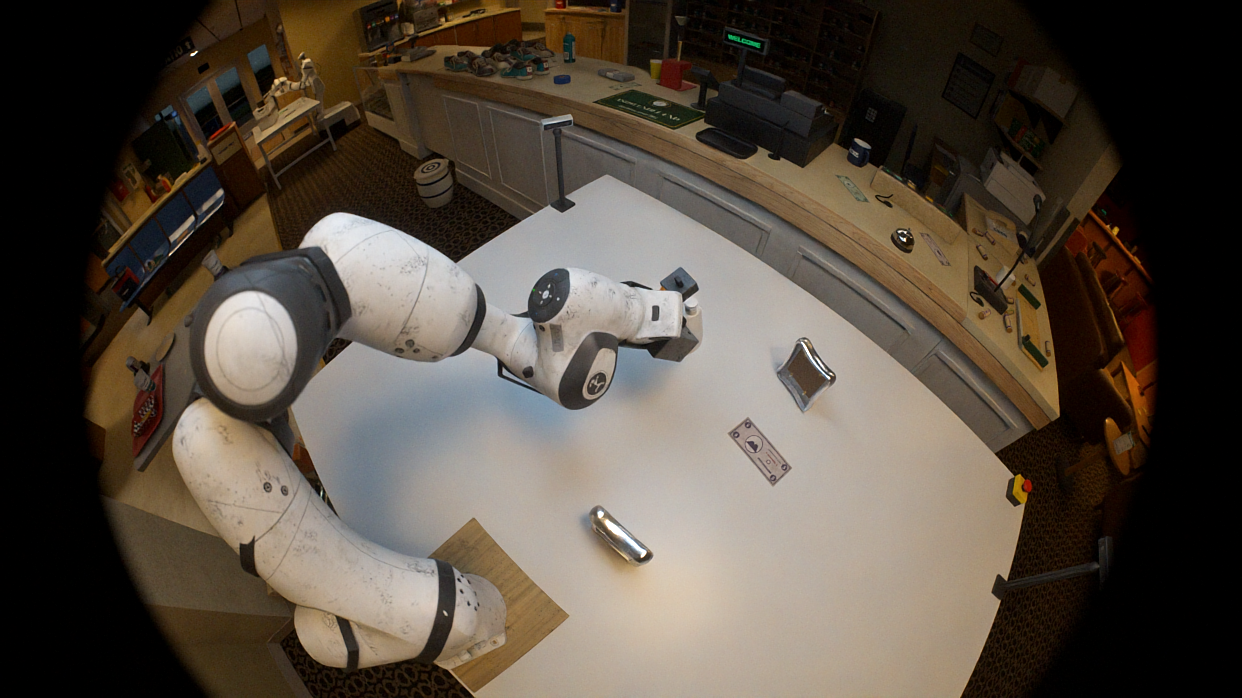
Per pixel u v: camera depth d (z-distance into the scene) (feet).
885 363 2.994
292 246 7.574
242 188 8.586
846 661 1.662
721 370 2.922
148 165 7.556
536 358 1.636
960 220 4.183
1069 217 2.659
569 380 1.545
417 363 2.880
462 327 1.114
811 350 2.475
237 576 2.523
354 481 2.305
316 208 8.491
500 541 2.191
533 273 3.421
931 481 2.359
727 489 2.422
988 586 1.729
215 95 12.318
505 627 1.848
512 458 2.506
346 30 10.414
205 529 3.511
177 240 6.417
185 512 3.533
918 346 3.305
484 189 7.898
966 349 2.750
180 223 6.531
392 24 11.325
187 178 6.137
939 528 2.125
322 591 0.688
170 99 8.992
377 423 2.576
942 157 6.773
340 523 0.880
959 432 2.587
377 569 0.883
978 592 1.726
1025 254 3.353
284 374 0.555
